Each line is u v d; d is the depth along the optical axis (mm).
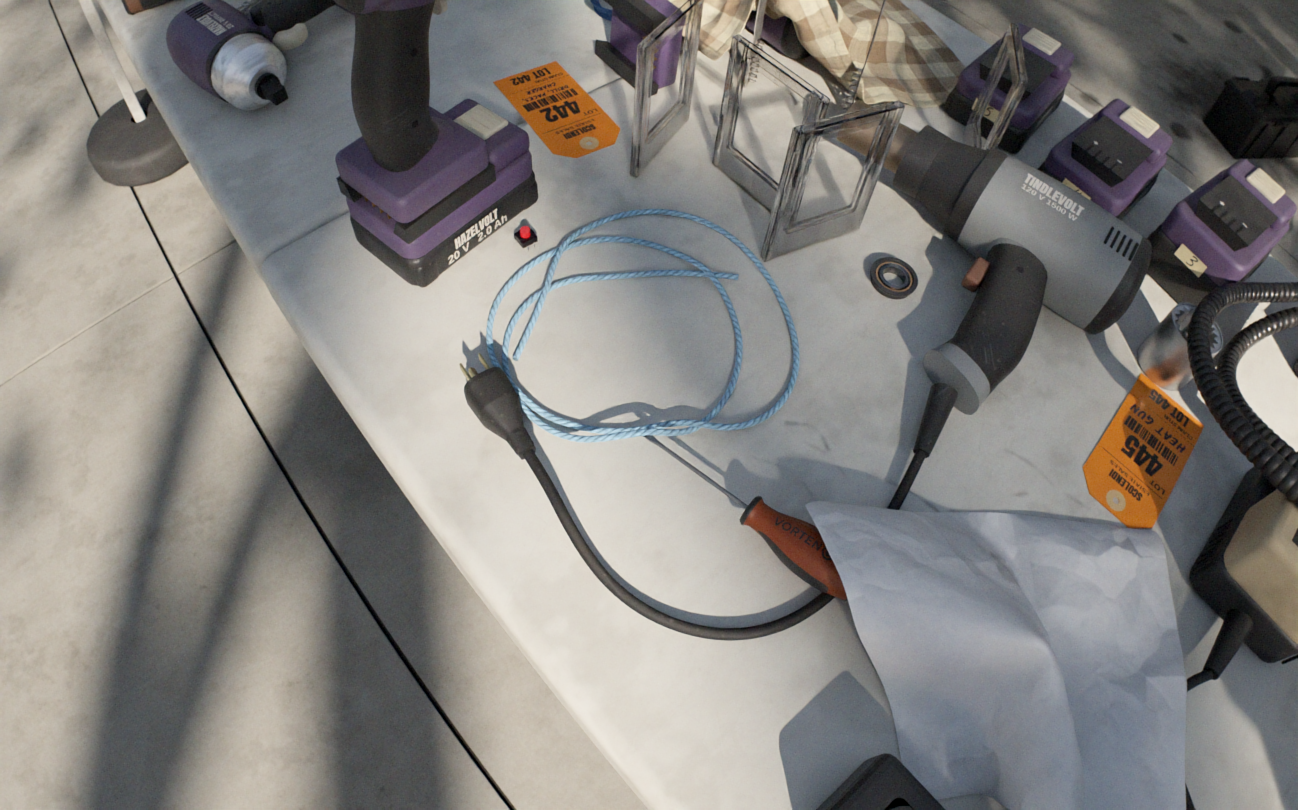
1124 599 396
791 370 483
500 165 500
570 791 995
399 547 1173
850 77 610
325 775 983
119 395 1288
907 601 351
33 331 1355
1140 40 2155
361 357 474
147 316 1385
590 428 451
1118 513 437
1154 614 392
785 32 631
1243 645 391
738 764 358
